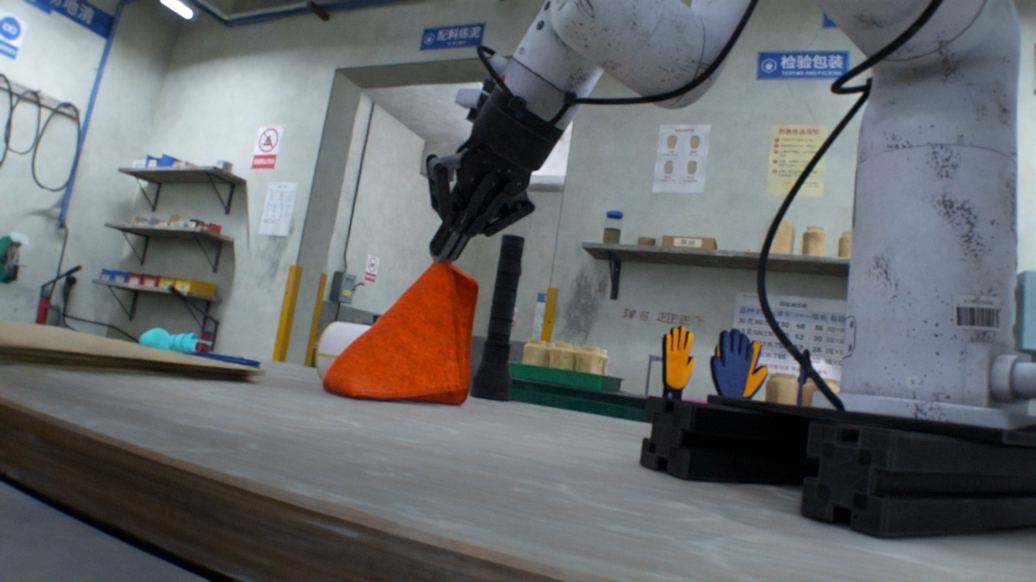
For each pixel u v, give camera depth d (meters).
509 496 0.216
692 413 0.321
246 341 3.242
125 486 0.196
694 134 2.557
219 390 0.423
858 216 0.375
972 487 0.259
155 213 3.688
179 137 3.726
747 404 0.364
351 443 0.282
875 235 0.354
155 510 0.189
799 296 2.308
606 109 2.720
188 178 3.488
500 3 3.021
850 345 0.363
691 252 2.262
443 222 0.597
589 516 0.202
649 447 0.345
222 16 3.558
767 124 2.456
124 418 0.245
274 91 3.483
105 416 0.240
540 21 0.516
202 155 3.616
